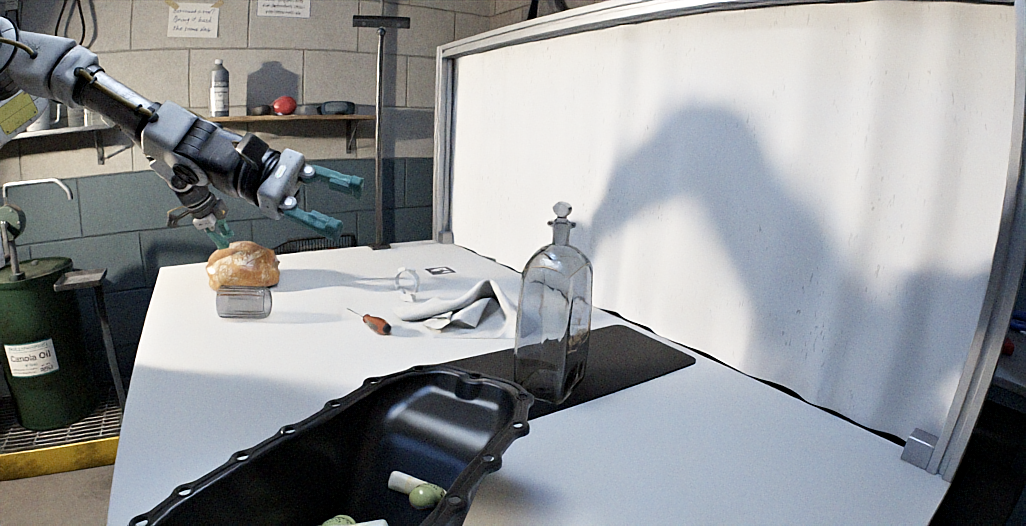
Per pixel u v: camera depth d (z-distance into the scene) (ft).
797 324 2.400
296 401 2.176
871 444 1.927
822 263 2.248
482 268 4.534
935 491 1.560
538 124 4.031
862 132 1.951
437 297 3.457
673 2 2.544
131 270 6.053
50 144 5.003
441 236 5.409
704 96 2.658
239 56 6.184
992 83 1.432
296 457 1.310
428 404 1.650
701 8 2.487
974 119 1.534
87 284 4.443
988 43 1.404
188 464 1.644
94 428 4.897
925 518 1.425
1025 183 1.303
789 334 2.441
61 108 4.975
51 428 4.644
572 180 3.745
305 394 2.244
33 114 2.112
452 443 1.508
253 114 6.184
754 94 2.416
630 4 2.832
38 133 4.451
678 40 2.763
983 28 1.405
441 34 7.767
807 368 2.348
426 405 1.646
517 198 4.412
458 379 1.711
